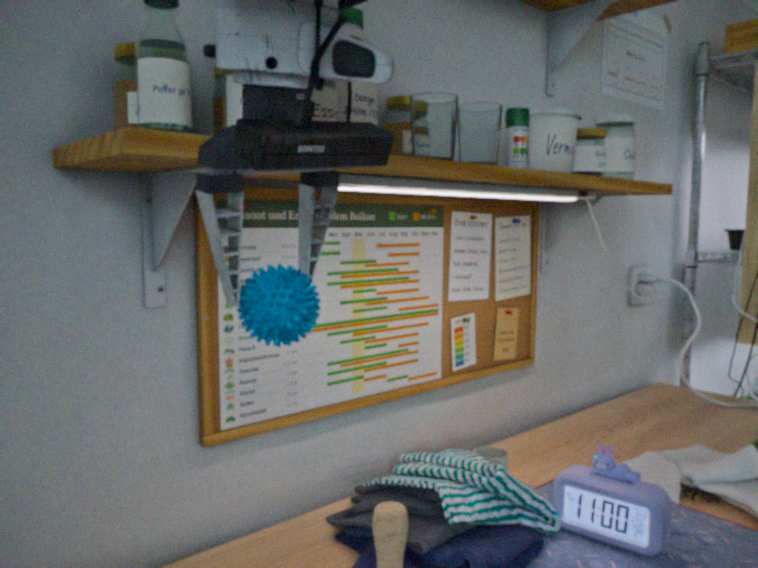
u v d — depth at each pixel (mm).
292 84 445
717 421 1259
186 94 556
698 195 1578
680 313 1675
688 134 1619
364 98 736
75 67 636
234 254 476
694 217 1584
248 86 454
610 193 1095
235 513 804
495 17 1069
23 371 626
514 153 887
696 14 1594
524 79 1137
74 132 640
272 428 814
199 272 731
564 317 1291
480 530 740
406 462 884
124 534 709
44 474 647
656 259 1553
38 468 643
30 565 645
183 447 748
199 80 725
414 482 760
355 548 754
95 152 532
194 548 769
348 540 772
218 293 752
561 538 787
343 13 738
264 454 826
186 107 557
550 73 1182
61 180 636
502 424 1176
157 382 720
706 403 1384
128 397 699
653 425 1232
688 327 1613
